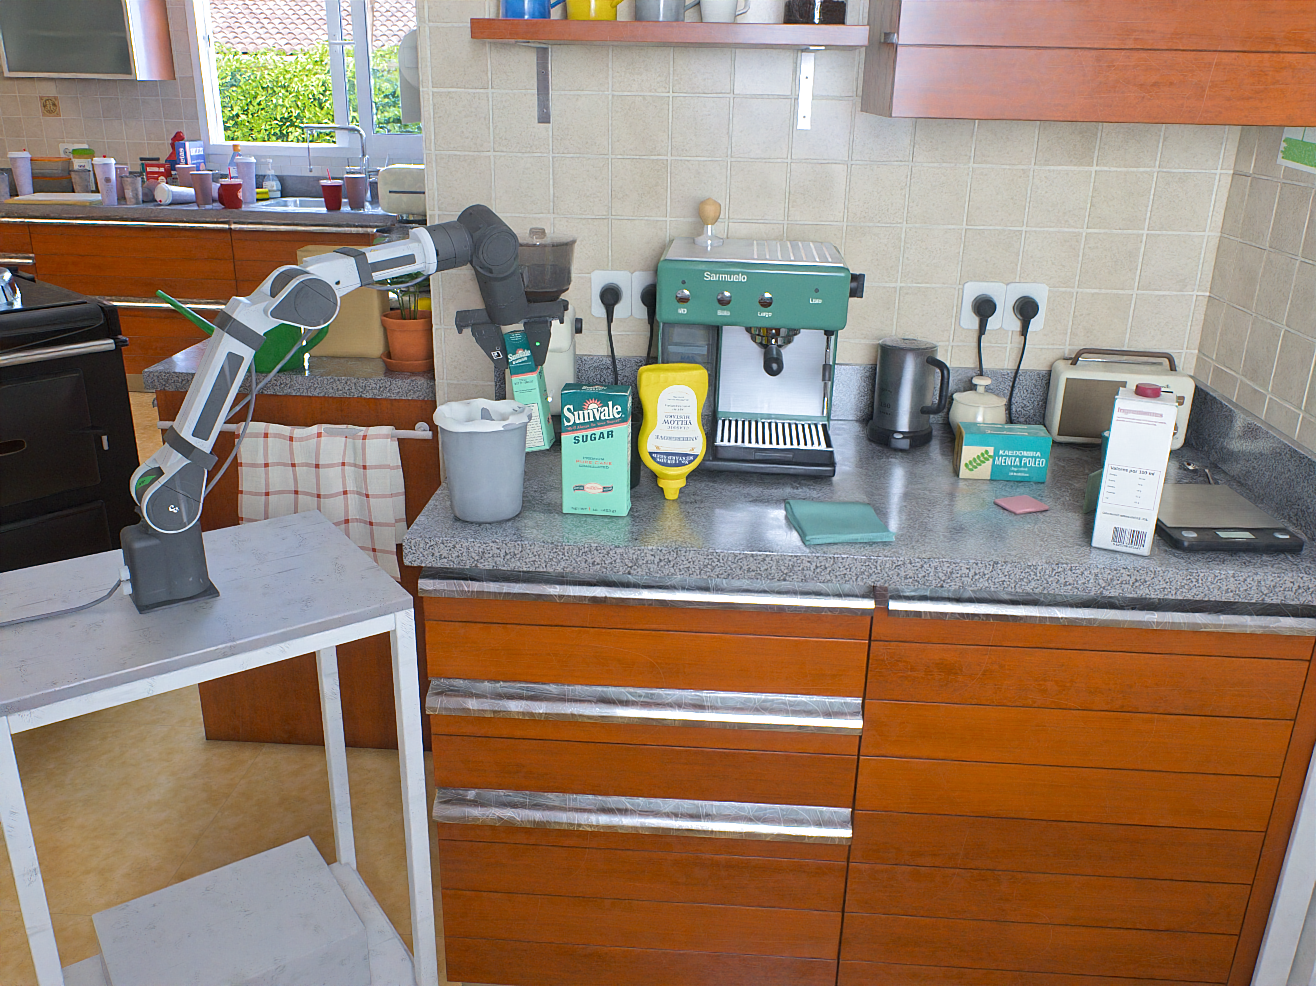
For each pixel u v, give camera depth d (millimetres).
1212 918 1564
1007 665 1443
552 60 1779
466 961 1673
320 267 1277
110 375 2550
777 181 1824
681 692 1505
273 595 1317
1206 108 1419
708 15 1590
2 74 5175
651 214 1855
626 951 1648
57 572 1365
